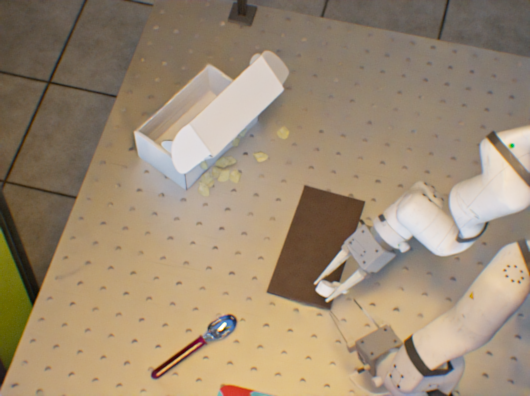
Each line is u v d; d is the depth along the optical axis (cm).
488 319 202.5
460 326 206.6
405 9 408.9
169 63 287.1
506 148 206.4
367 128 276.9
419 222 228.0
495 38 402.1
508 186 205.4
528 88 282.5
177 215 265.2
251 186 268.9
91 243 261.6
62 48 401.2
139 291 255.5
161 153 262.8
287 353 247.8
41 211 368.4
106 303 254.1
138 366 246.5
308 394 243.1
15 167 376.8
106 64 397.6
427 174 271.7
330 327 250.8
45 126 384.8
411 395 221.5
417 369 210.6
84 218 264.9
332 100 281.1
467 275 256.9
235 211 265.6
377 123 277.6
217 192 268.2
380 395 231.1
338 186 268.8
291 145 274.6
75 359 247.4
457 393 244.2
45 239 363.2
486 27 404.6
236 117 250.7
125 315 252.6
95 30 405.1
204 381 244.7
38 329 251.0
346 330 238.4
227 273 257.6
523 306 253.0
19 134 383.3
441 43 289.6
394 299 254.1
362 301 253.9
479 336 206.0
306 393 243.2
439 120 279.3
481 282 201.2
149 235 263.9
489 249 260.1
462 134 275.8
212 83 278.7
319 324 251.2
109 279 257.0
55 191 372.1
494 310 200.8
